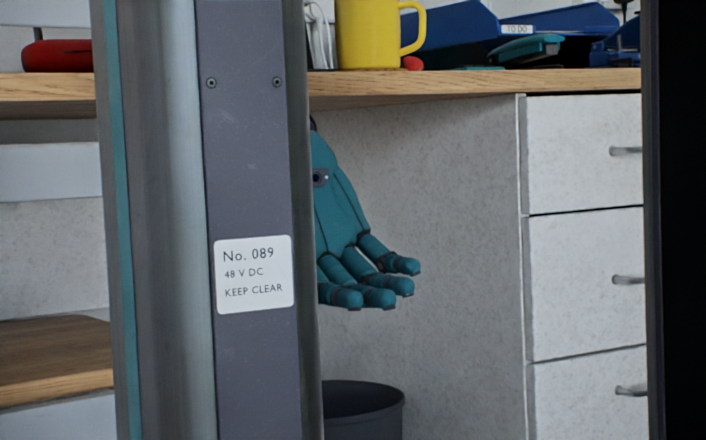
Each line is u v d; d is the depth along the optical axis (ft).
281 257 1.640
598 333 5.075
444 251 5.388
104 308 6.120
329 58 6.759
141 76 1.605
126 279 1.753
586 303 5.030
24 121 5.853
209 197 1.587
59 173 3.311
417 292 5.615
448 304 5.395
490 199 5.053
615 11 7.912
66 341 4.137
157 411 1.657
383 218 5.830
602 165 5.035
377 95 4.371
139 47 1.602
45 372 3.576
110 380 3.592
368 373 6.085
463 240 5.251
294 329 1.656
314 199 2.773
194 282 1.601
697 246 2.242
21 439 3.358
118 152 1.737
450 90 4.530
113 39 1.709
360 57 4.490
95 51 1.815
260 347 1.634
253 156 1.612
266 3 1.608
